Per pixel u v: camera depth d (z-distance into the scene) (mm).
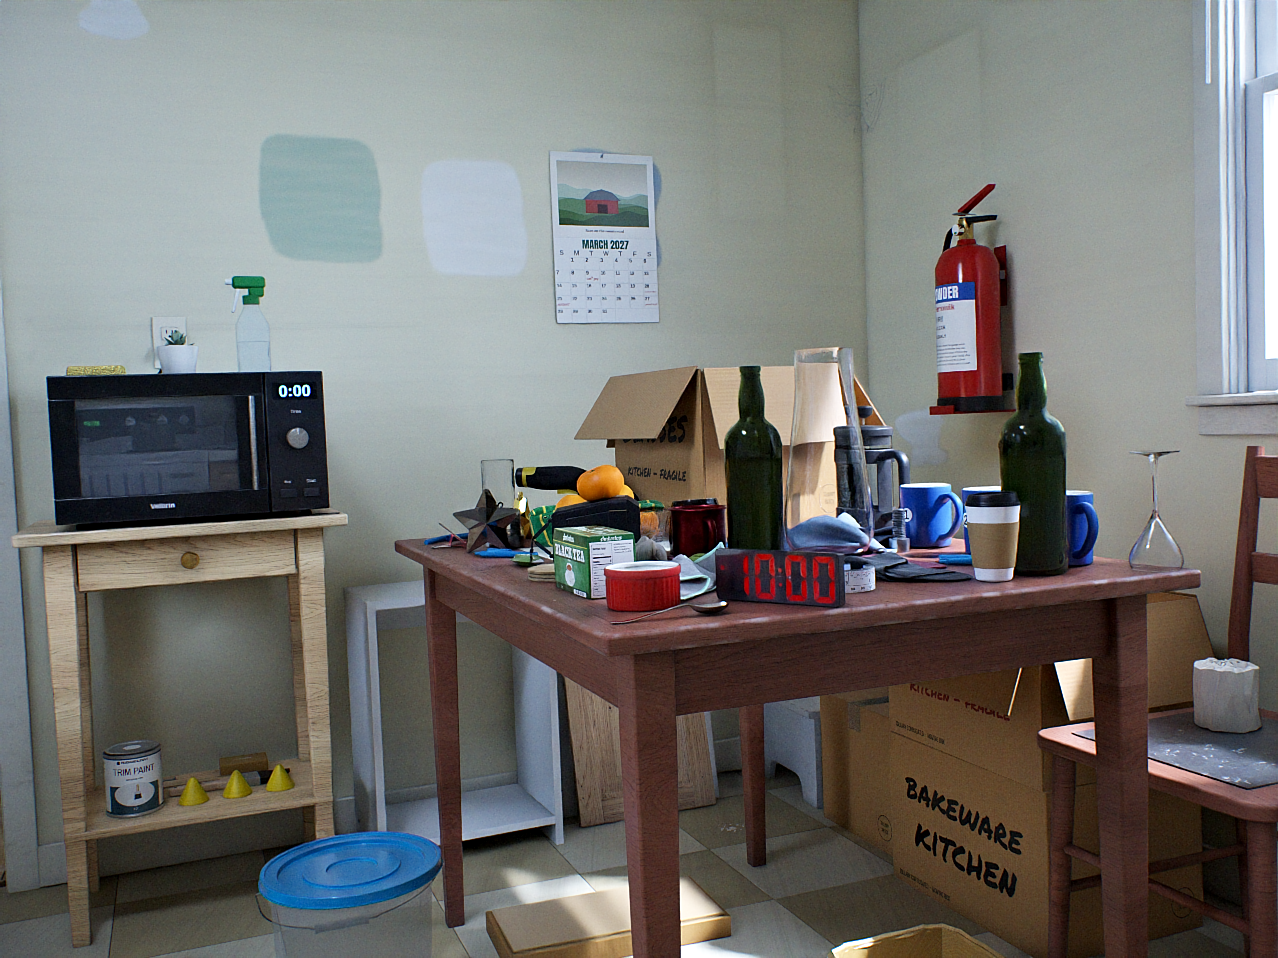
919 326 3092
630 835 1282
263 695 2744
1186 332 2290
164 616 2659
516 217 2932
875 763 2591
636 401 2206
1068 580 1431
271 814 2746
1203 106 2208
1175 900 1646
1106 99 2449
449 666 2251
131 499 2211
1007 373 2755
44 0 2532
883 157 3203
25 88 2524
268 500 2302
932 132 2997
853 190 3291
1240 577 1970
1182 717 1900
